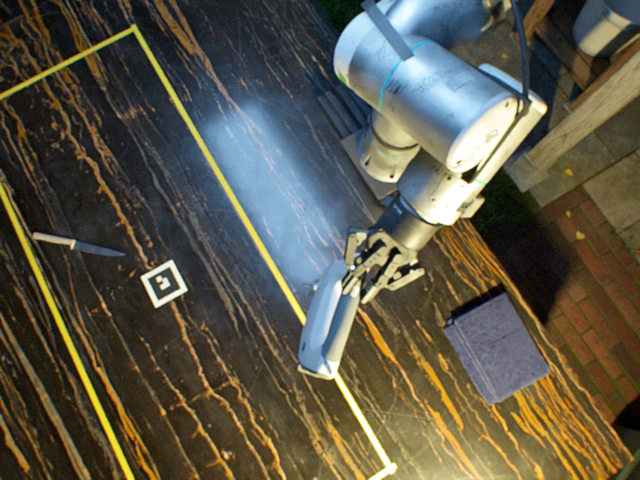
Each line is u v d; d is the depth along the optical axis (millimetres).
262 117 1271
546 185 1944
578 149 1976
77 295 1177
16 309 1173
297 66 1302
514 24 2109
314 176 1232
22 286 1185
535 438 1085
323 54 1308
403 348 1135
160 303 1169
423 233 640
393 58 518
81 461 1093
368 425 1099
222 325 1155
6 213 1227
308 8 1341
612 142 1980
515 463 1075
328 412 1107
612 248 1884
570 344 1807
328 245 1192
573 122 1503
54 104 1292
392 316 1152
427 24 526
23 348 1152
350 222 1204
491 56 2077
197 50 1319
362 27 542
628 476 1474
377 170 1155
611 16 1684
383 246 671
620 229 1900
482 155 534
